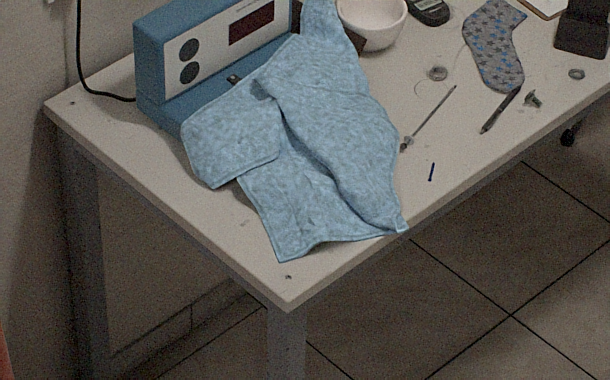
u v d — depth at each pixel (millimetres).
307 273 2374
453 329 3288
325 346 3248
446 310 3321
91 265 2821
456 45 2722
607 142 3666
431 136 2574
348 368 3213
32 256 2802
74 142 2611
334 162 2434
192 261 3147
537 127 2596
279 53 2598
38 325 2916
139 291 3077
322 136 2474
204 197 2469
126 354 3146
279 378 2488
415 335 3274
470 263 3409
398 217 2440
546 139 2658
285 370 2465
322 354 3237
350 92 2564
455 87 2650
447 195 2498
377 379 3197
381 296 3340
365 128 2487
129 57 2675
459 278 3380
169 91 2521
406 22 2757
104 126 2565
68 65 2610
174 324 3206
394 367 3218
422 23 2757
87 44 2615
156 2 2677
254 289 2413
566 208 3524
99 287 2871
